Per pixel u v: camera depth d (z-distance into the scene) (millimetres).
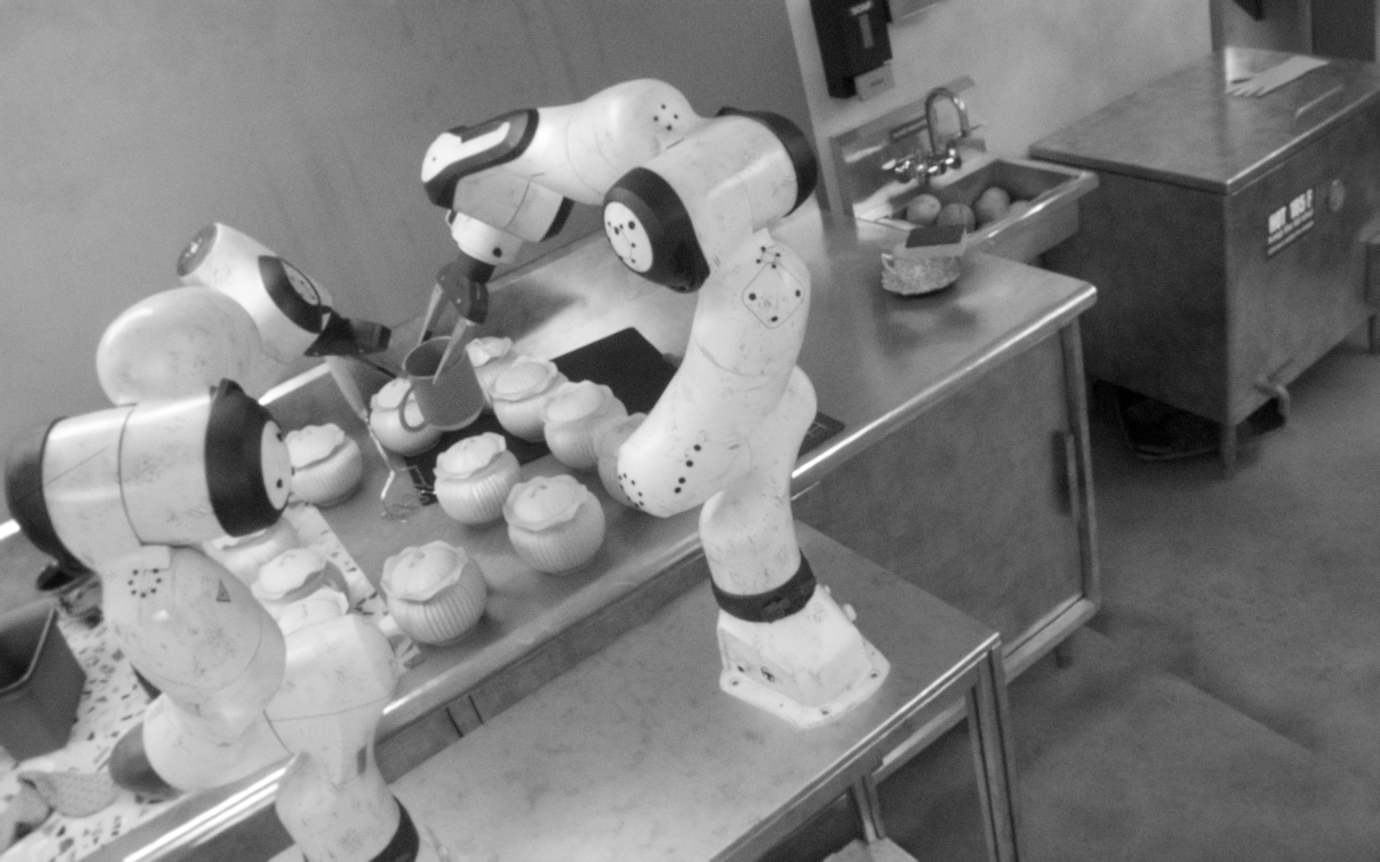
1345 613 2338
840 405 1816
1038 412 2072
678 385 1206
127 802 1404
